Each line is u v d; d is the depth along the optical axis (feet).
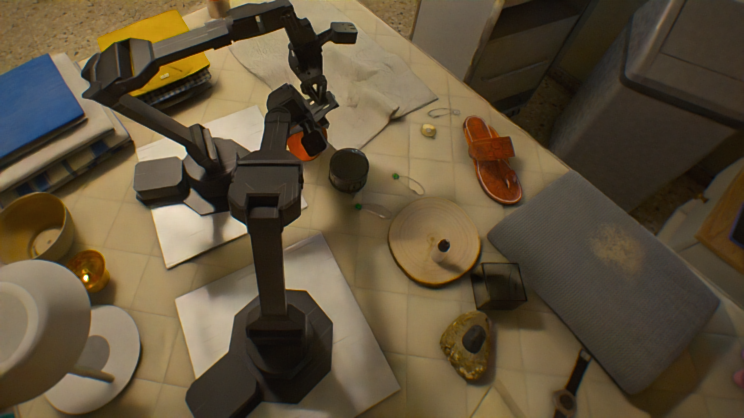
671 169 4.374
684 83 3.745
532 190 3.399
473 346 2.551
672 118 3.986
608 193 5.077
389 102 3.756
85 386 2.474
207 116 3.841
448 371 2.598
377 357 2.620
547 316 2.800
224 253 3.058
